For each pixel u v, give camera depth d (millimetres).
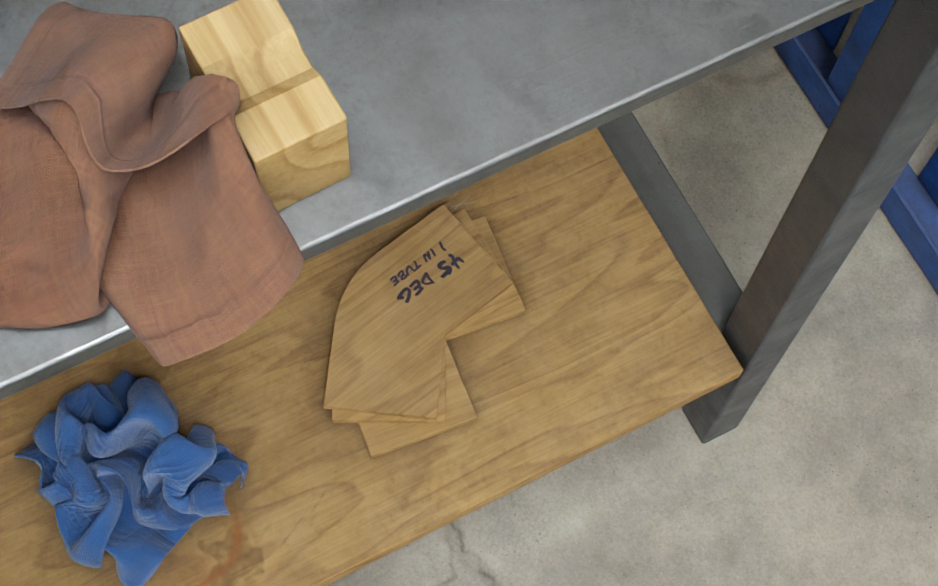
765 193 1608
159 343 562
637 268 1332
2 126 596
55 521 1234
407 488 1255
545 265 1330
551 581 1454
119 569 1214
